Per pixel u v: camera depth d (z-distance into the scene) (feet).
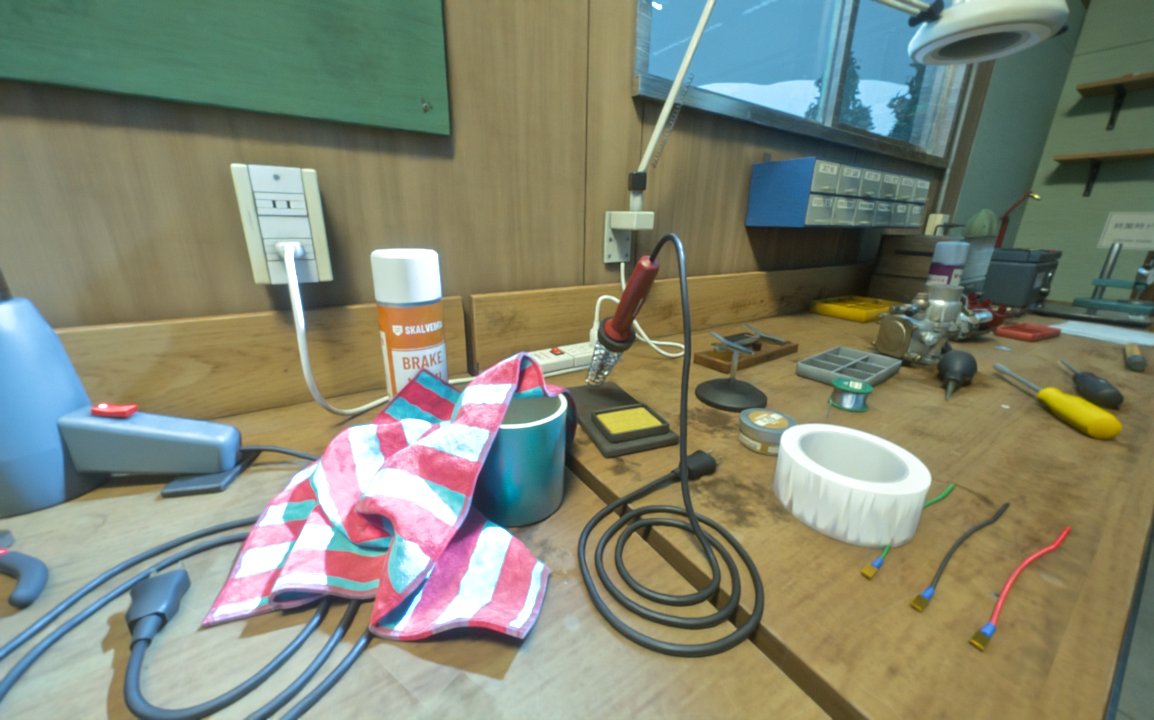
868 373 2.054
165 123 1.364
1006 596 0.891
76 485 1.126
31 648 0.743
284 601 0.806
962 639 0.796
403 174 1.786
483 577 0.883
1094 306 4.170
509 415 1.224
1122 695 3.360
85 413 1.123
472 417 0.989
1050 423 1.694
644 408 1.614
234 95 1.403
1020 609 0.861
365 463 1.122
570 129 2.163
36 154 1.235
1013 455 1.446
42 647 0.732
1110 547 1.035
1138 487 1.281
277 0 1.403
